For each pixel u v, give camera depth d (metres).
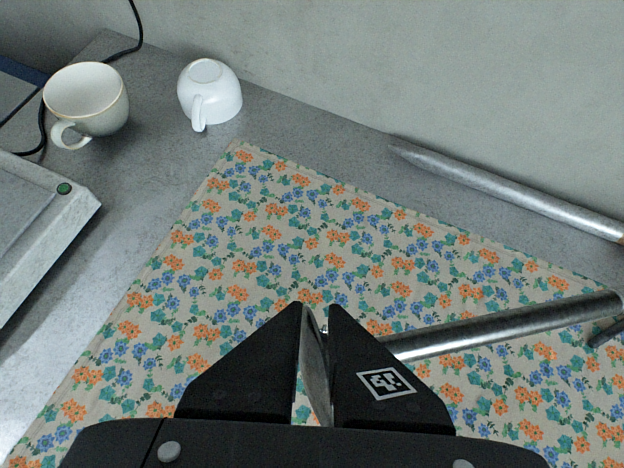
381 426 0.122
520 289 0.522
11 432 0.423
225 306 0.492
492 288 0.521
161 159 0.583
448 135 0.577
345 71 0.558
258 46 0.586
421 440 0.110
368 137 0.621
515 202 0.565
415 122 0.583
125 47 0.679
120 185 0.561
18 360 0.454
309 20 0.512
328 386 0.182
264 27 0.552
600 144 0.487
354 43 0.513
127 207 0.546
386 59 0.513
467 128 0.552
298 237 0.538
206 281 0.505
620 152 0.485
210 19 0.581
